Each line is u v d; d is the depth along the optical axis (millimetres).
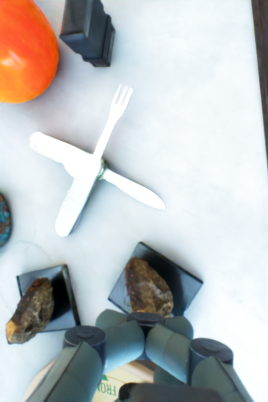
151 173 263
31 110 322
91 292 287
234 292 232
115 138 278
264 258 224
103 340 96
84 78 294
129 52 273
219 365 85
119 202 276
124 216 273
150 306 197
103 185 283
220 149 238
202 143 244
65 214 285
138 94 269
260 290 225
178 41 254
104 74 284
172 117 255
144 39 267
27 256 321
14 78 243
